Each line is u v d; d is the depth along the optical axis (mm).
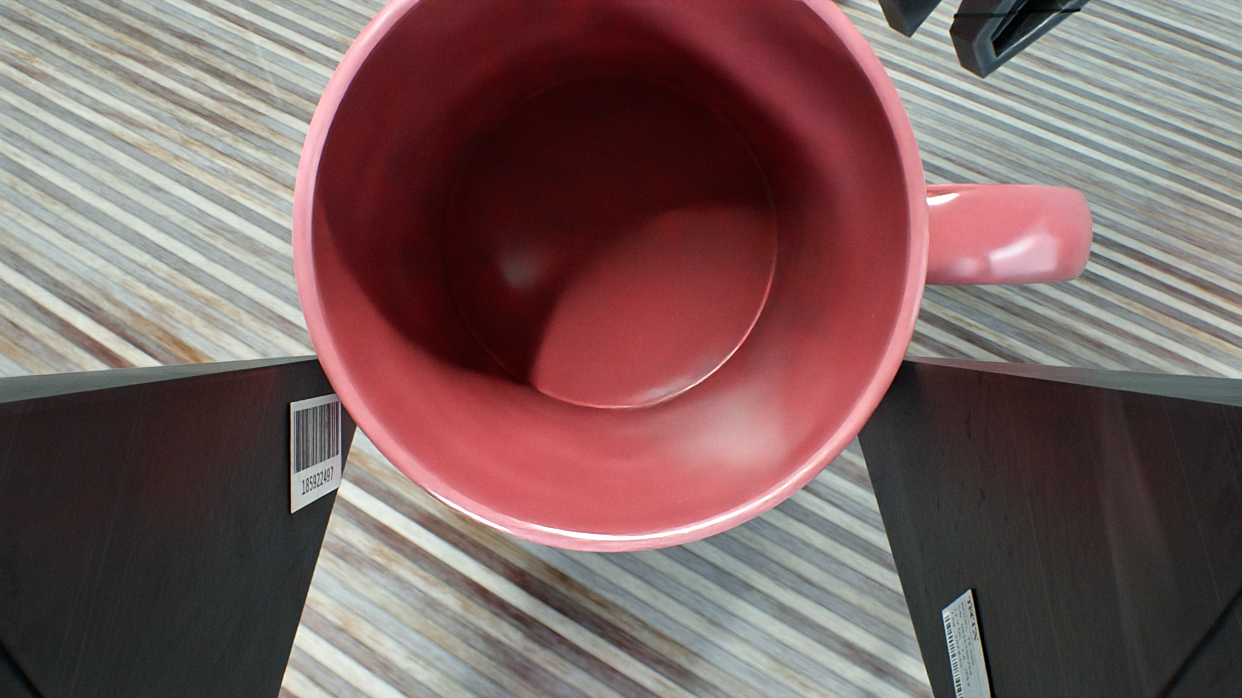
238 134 392
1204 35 457
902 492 122
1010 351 342
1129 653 68
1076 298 357
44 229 358
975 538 97
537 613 280
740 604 284
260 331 335
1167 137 413
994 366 105
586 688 268
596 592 284
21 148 383
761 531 298
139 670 76
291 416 113
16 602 60
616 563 290
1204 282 365
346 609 278
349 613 278
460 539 293
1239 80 438
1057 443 79
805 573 290
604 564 290
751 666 273
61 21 431
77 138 387
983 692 94
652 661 273
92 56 418
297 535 116
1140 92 430
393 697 265
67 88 405
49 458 64
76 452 67
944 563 106
